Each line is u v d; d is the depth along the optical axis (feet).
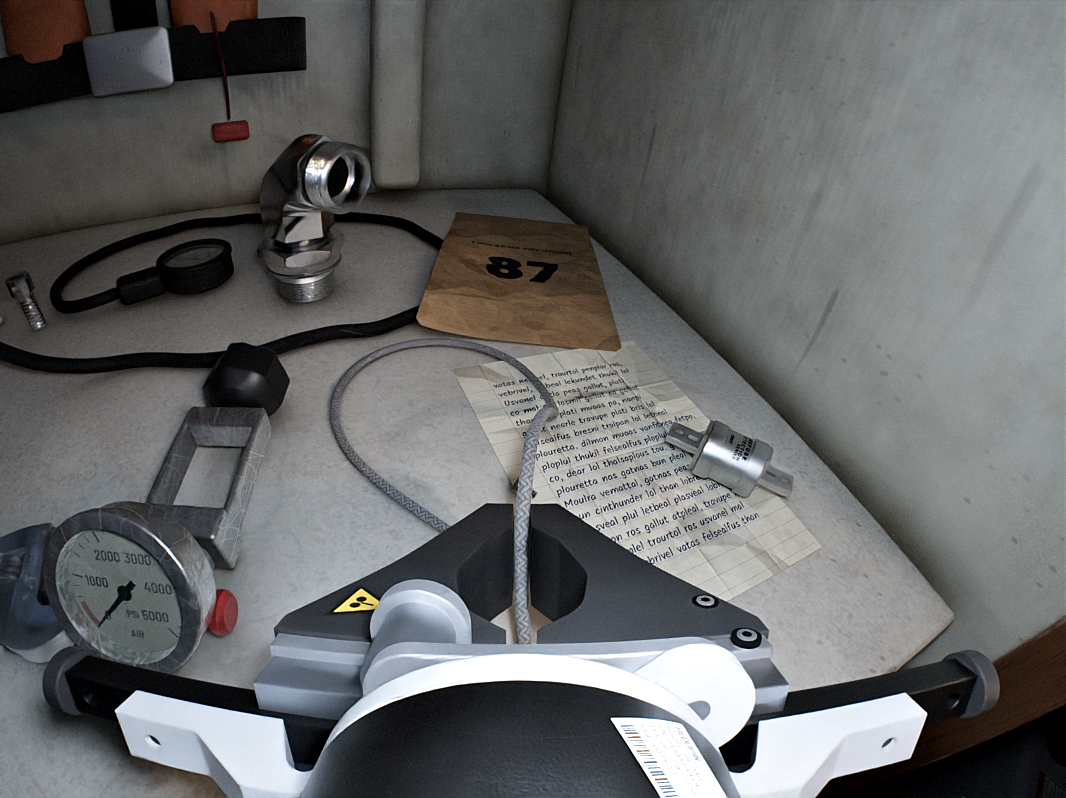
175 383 0.808
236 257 1.211
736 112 0.953
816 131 0.782
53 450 0.645
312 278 1.028
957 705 0.215
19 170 1.127
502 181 1.851
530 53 1.545
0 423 0.664
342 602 0.291
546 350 1.012
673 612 0.285
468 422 0.824
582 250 1.432
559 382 0.934
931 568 0.692
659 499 0.739
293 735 0.213
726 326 1.130
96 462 0.645
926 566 0.702
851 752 0.194
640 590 0.316
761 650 0.242
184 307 1.003
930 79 0.556
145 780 0.357
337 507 0.661
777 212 0.919
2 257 1.148
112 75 0.969
